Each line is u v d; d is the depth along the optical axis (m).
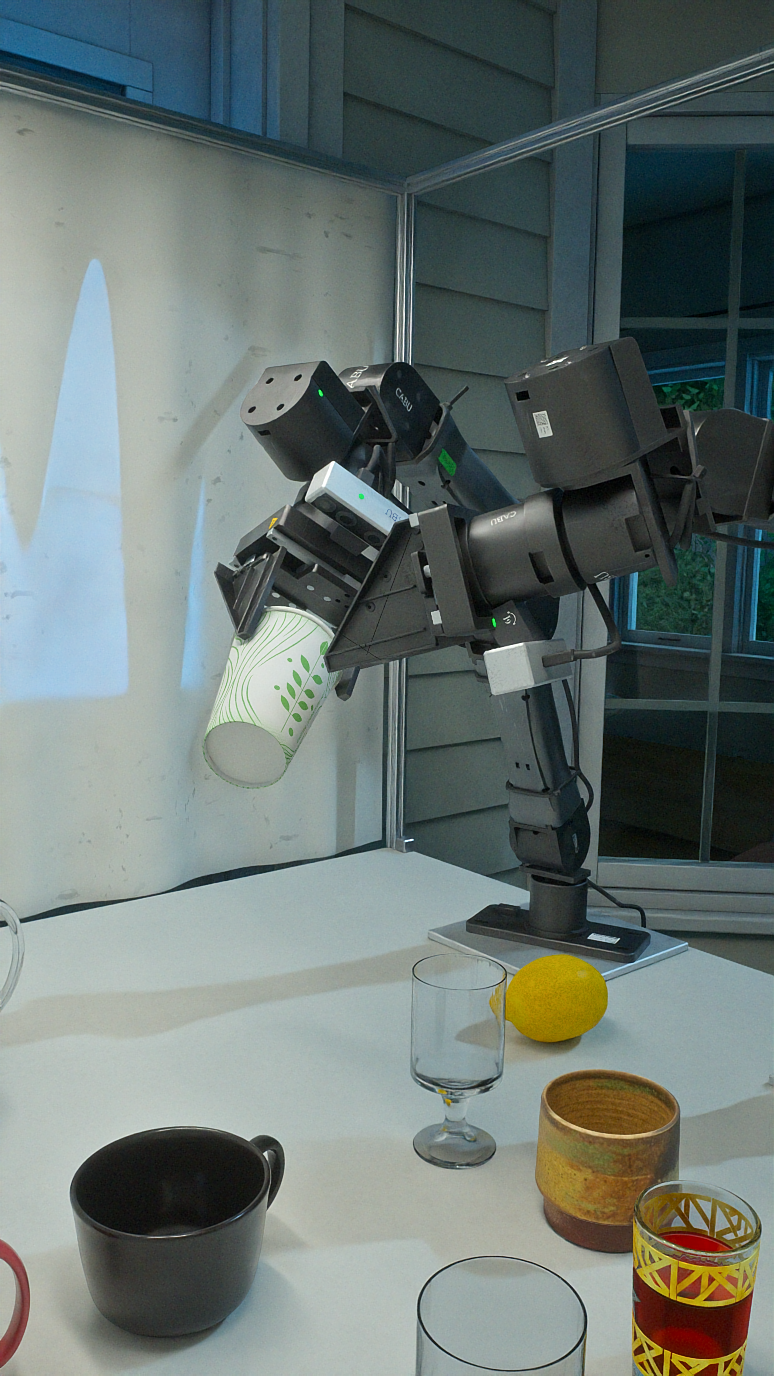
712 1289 0.511
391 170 1.528
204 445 1.308
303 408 0.756
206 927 1.207
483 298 1.673
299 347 1.389
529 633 0.625
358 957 1.128
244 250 1.318
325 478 0.729
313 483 0.744
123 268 1.221
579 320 1.792
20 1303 0.539
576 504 0.599
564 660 0.612
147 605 1.273
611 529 0.589
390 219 1.450
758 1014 1.002
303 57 1.395
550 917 1.140
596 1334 0.587
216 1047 0.920
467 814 1.774
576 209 1.759
